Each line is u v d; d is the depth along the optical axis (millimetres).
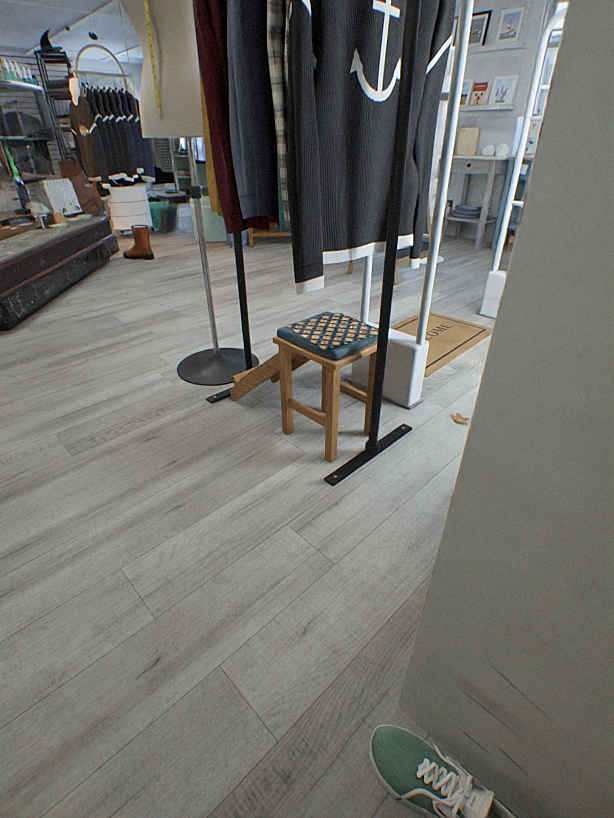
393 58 894
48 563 1021
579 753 476
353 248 1035
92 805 634
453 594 532
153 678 798
